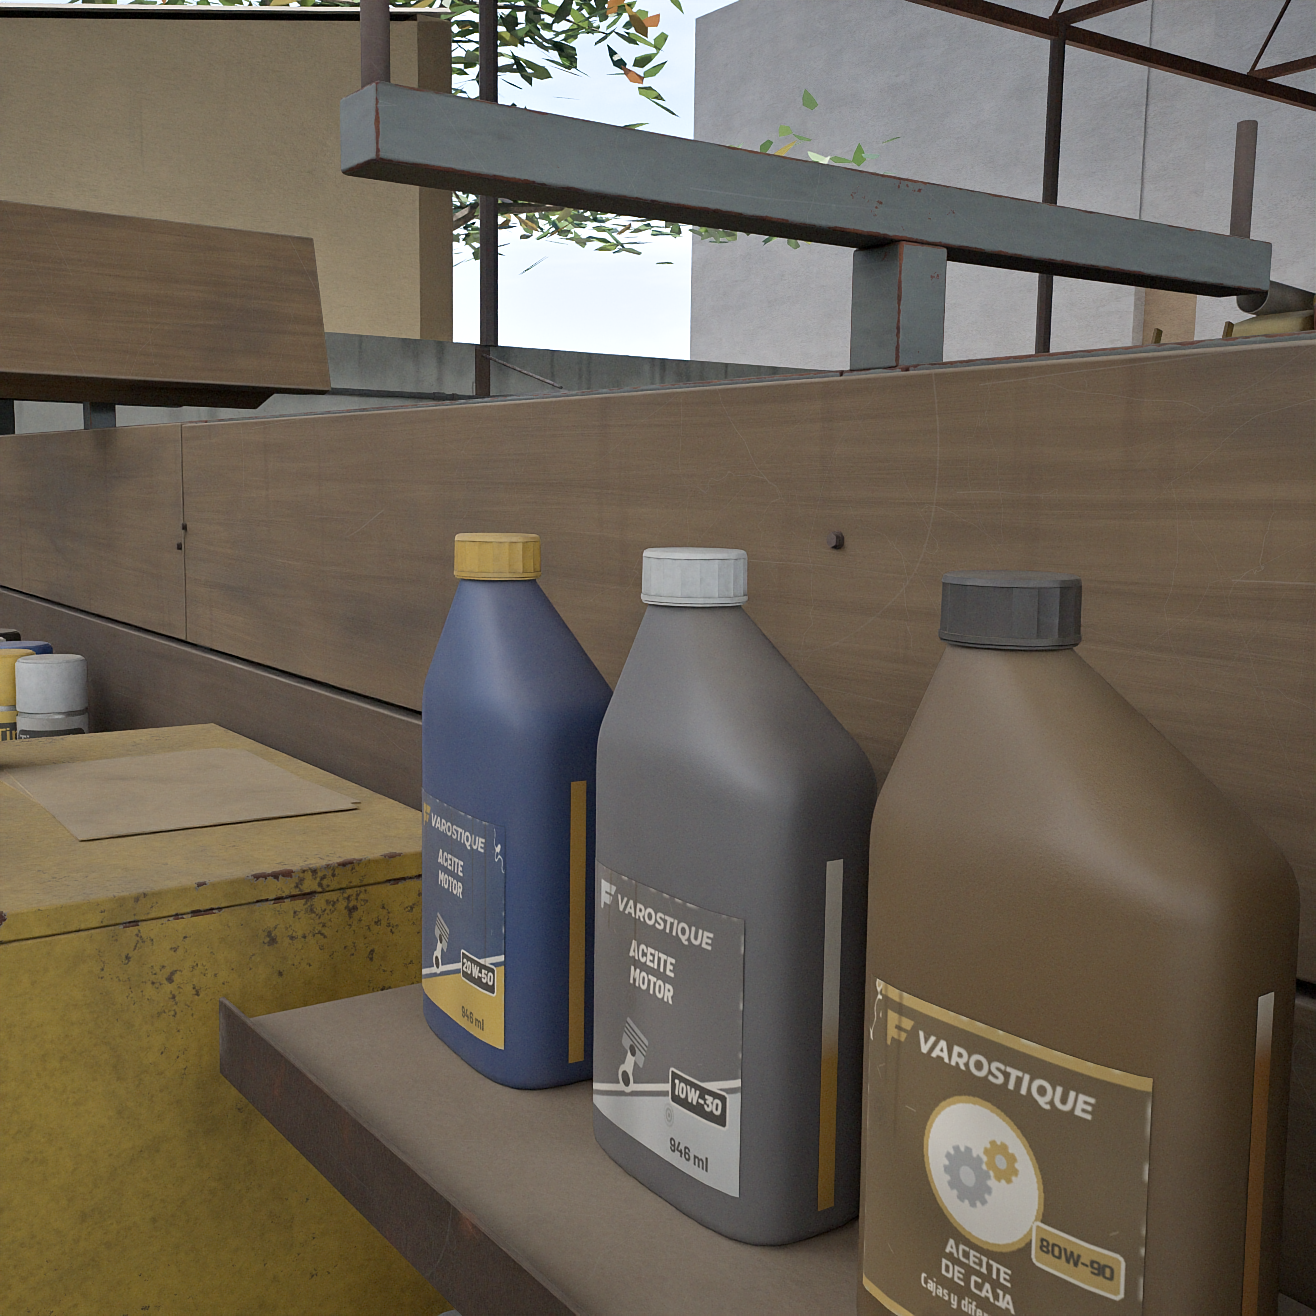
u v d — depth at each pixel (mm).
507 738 589
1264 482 457
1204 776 381
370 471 997
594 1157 547
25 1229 744
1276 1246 373
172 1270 791
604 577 767
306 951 816
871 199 589
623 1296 455
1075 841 362
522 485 831
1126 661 502
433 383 5306
